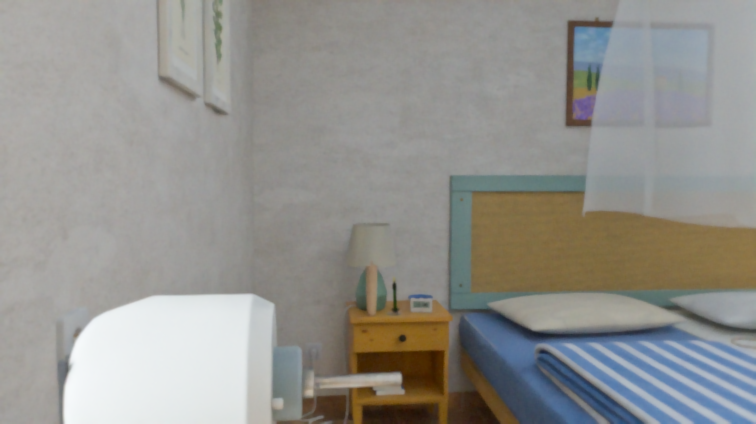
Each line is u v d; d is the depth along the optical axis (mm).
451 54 3123
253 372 330
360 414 2807
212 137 1929
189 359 328
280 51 3050
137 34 1150
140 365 324
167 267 1368
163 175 1335
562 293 3208
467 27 3122
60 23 813
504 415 2399
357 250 2854
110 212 1002
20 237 704
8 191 677
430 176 3149
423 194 3151
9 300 679
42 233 759
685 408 1594
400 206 3144
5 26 672
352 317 2767
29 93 726
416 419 3065
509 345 2532
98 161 949
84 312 862
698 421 1509
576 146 3205
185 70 1494
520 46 3150
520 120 3172
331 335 3152
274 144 3073
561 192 3193
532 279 3207
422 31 3104
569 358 1991
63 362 331
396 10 3087
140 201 1167
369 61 3090
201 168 1753
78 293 870
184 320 343
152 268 1248
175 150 1445
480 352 2743
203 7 1778
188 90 1519
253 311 355
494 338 2651
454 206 3134
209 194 1876
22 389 708
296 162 3087
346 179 3113
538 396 2024
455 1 3109
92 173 924
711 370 1903
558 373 2027
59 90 809
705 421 1511
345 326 3155
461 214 3139
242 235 2641
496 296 3179
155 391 321
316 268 3126
